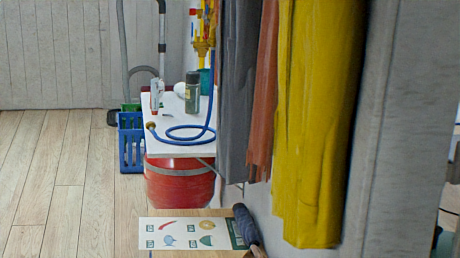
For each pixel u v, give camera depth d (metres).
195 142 2.267
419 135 1.077
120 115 3.807
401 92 1.048
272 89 1.547
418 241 1.157
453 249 1.166
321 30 1.076
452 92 1.046
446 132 1.073
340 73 1.093
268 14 1.564
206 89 2.768
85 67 4.582
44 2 4.407
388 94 1.050
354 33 1.092
